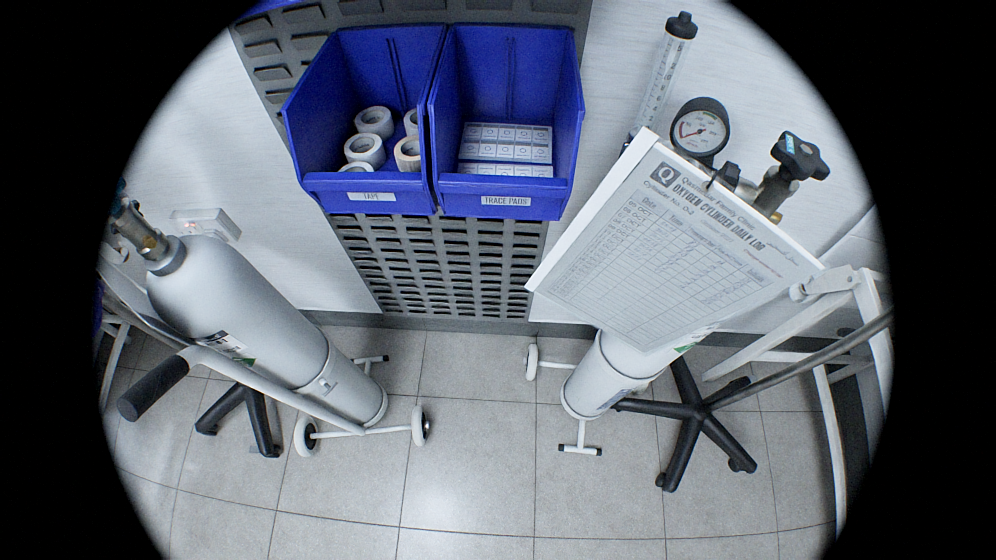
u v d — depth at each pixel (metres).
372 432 1.034
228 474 1.030
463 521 0.990
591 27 0.387
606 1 0.356
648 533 0.971
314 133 0.363
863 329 0.478
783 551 0.927
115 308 0.577
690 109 0.282
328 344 0.703
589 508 1.004
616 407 1.057
